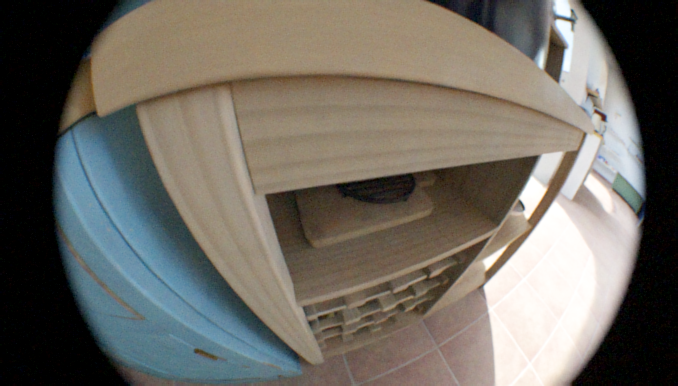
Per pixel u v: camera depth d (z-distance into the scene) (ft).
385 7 0.167
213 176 0.260
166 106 0.181
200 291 0.470
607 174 7.225
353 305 1.066
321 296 0.709
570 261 2.706
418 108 0.353
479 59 0.240
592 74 3.194
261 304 0.518
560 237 3.380
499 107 0.428
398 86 0.313
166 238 0.372
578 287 2.104
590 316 1.432
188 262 0.451
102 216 0.172
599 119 3.220
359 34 0.180
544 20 0.439
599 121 3.249
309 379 1.592
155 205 0.349
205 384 1.239
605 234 3.151
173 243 0.399
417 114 0.360
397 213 1.062
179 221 0.451
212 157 0.245
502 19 0.504
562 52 0.975
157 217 0.350
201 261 0.531
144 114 0.170
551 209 4.386
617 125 5.363
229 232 0.329
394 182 1.232
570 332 1.439
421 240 0.973
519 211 1.709
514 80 0.288
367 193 1.210
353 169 0.385
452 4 0.585
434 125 0.390
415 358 1.817
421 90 0.331
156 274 0.302
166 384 0.983
